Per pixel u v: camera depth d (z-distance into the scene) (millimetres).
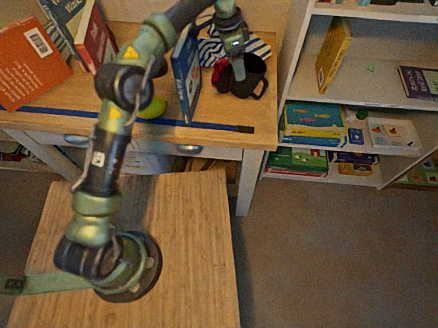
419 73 982
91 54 562
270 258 1303
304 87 949
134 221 691
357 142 1196
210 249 656
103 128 378
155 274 582
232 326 569
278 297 1209
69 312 576
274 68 881
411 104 916
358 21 929
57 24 697
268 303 1195
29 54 704
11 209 1409
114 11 987
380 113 1321
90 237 395
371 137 1206
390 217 1435
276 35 1015
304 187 1523
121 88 357
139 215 700
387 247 1346
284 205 1459
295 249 1329
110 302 588
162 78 841
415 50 1009
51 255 640
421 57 1033
